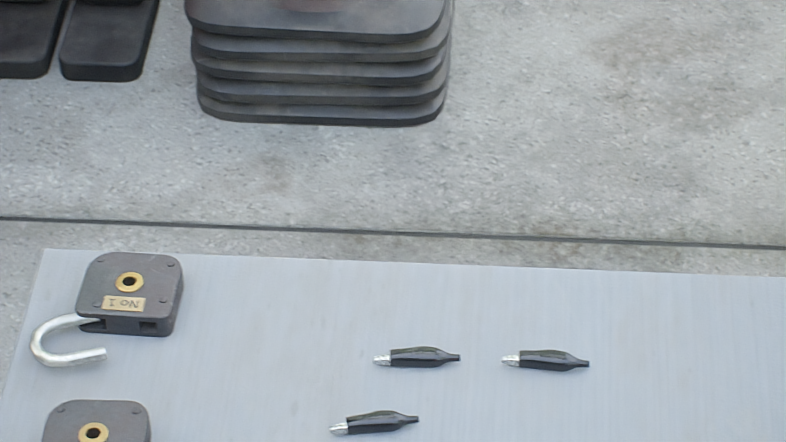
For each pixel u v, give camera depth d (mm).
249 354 975
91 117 2363
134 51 2403
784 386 953
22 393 960
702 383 956
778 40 2440
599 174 2272
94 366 972
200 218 2234
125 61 2390
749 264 2164
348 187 2266
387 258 2182
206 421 945
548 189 2256
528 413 945
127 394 958
